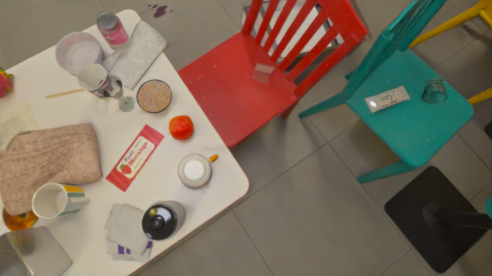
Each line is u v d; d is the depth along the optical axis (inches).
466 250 53.31
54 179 27.00
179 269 52.36
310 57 39.17
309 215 55.50
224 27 67.89
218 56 46.64
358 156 59.09
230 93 44.73
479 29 68.72
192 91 44.74
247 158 58.64
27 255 22.02
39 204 25.06
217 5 69.72
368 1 70.70
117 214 27.23
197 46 66.26
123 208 27.19
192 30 67.52
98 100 31.19
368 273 52.62
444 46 67.18
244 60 46.49
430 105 44.61
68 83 31.74
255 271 52.45
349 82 41.21
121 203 28.02
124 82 31.56
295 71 43.08
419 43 63.68
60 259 25.09
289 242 54.00
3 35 66.41
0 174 25.66
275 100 44.49
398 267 52.99
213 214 27.84
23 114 30.56
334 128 60.82
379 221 55.35
